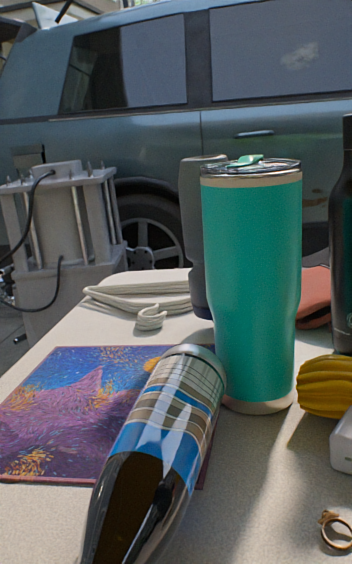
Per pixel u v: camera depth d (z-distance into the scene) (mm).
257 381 487
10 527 397
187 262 2647
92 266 2103
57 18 2673
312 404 470
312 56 2331
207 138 2431
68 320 819
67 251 2133
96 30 2583
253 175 423
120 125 2520
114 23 2567
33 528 393
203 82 2440
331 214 548
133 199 2604
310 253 2505
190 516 386
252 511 384
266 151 2388
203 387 434
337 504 380
